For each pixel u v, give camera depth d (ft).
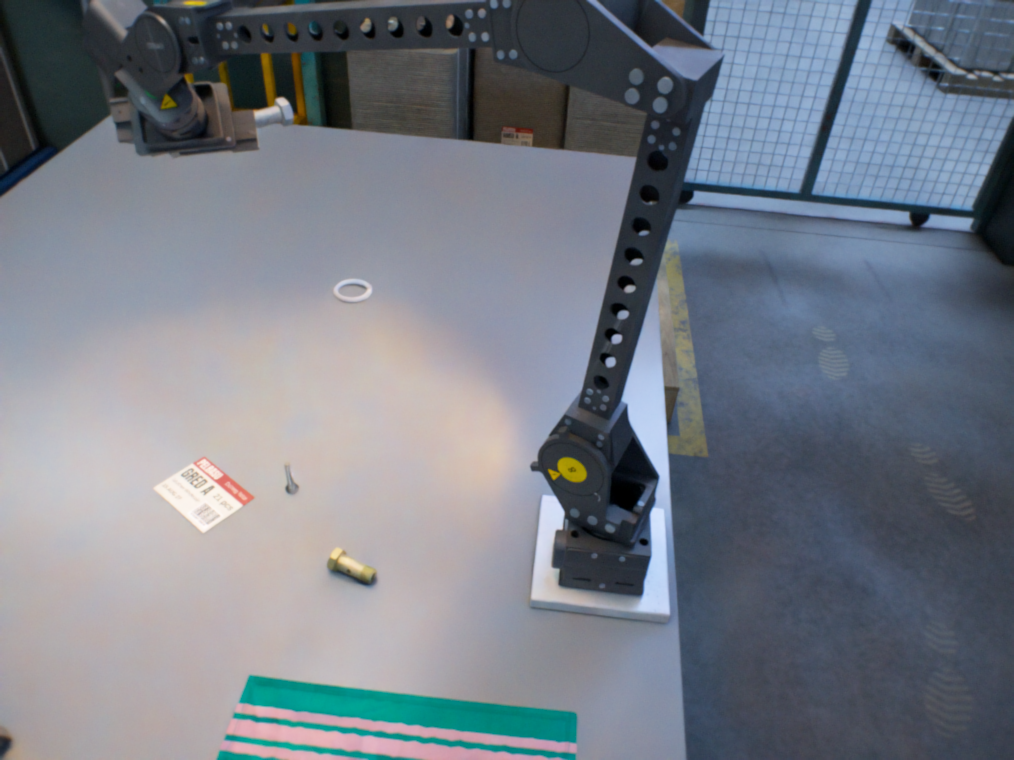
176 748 2.237
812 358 8.480
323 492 3.021
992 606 6.092
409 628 2.587
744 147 12.858
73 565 2.695
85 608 2.569
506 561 2.819
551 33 1.689
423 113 7.160
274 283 4.107
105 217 4.543
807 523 6.660
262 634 2.537
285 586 2.684
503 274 4.297
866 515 6.766
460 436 3.302
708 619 5.875
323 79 9.593
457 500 3.028
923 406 7.955
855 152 12.990
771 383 8.106
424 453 3.213
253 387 3.466
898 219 11.178
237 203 4.754
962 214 10.802
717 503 6.782
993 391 8.213
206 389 3.438
